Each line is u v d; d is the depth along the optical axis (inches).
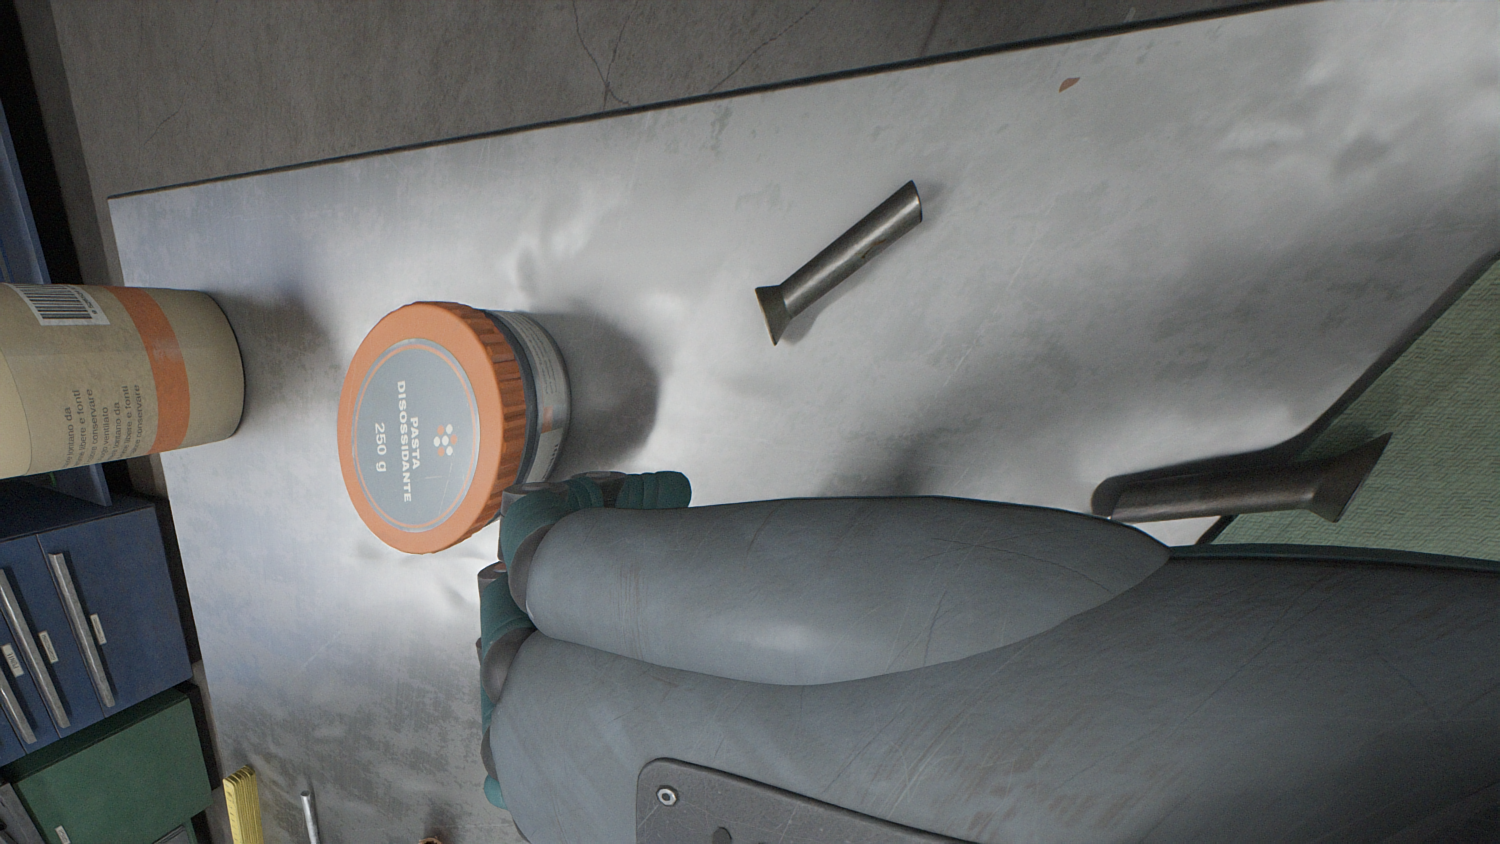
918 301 5.79
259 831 23.25
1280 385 4.83
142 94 42.00
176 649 73.29
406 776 15.36
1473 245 4.10
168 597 68.81
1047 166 4.96
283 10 33.72
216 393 11.27
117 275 52.89
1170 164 4.63
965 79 4.99
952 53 4.98
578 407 8.19
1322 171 4.28
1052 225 5.10
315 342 10.25
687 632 2.70
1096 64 4.60
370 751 15.78
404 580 11.85
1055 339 5.40
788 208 6.00
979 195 5.25
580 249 7.24
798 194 5.91
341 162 8.44
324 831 20.01
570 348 7.87
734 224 6.30
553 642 3.57
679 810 2.94
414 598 11.94
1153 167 4.68
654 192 6.56
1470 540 4.60
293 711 17.17
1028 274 5.31
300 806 20.15
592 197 6.91
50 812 73.21
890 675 2.14
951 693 1.97
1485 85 3.83
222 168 41.16
